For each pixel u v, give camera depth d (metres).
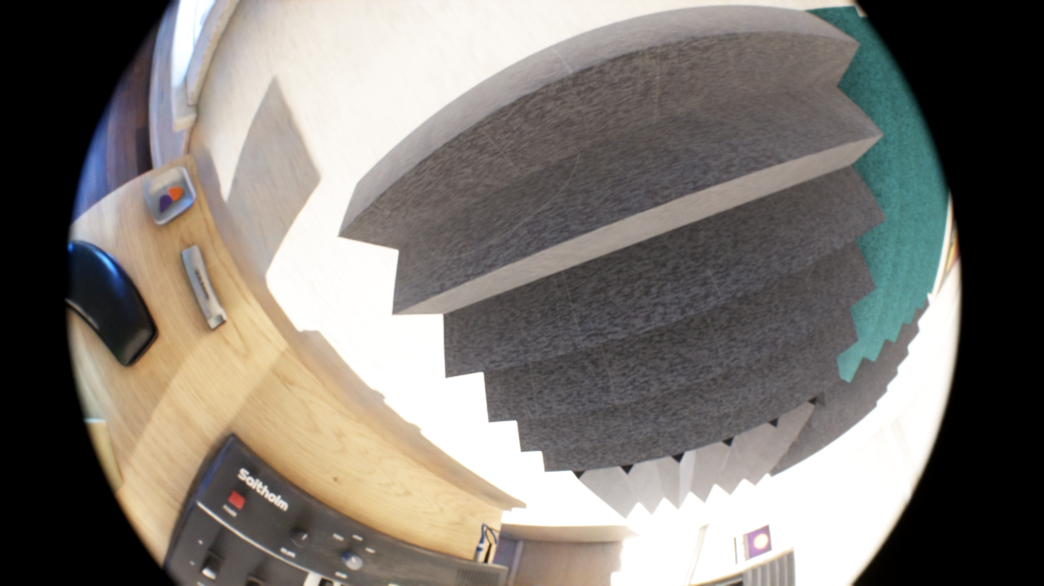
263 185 0.154
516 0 0.071
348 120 0.118
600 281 0.118
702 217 0.098
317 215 0.160
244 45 0.069
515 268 0.104
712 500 0.376
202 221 0.145
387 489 0.271
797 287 0.088
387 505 0.256
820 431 0.124
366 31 0.084
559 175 0.100
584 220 0.086
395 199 0.097
